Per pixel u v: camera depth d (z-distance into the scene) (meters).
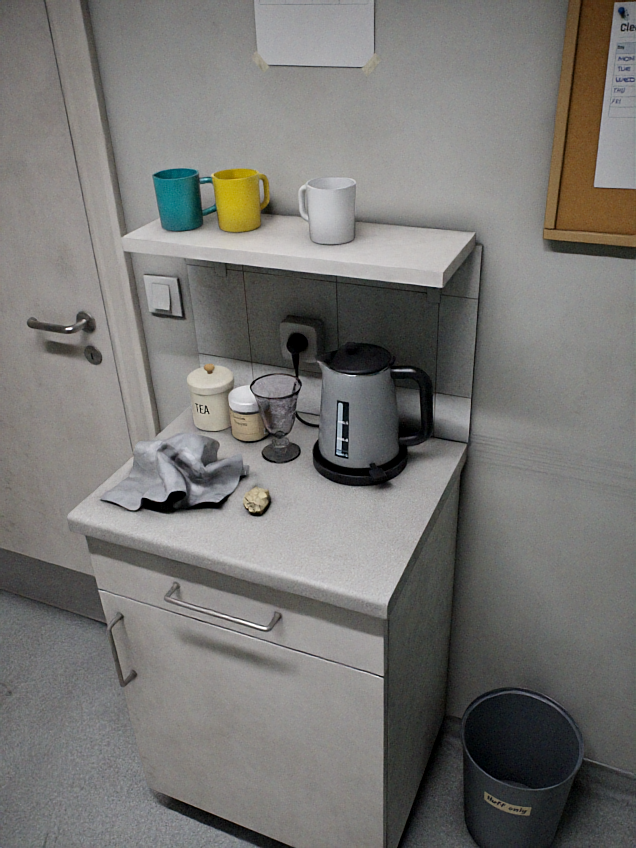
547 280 1.322
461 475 1.590
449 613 1.746
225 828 1.820
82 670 2.244
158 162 1.515
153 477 1.455
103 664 2.260
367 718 1.352
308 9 1.258
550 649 1.724
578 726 1.669
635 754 1.776
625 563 1.536
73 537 2.234
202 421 1.600
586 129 1.168
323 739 1.435
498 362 1.433
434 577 1.514
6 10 1.481
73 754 2.007
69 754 2.007
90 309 1.772
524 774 1.865
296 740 1.472
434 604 1.563
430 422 1.405
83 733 2.060
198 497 1.404
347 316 1.501
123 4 1.384
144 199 1.570
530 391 1.436
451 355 1.453
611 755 1.808
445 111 1.254
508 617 1.727
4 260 1.805
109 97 1.488
